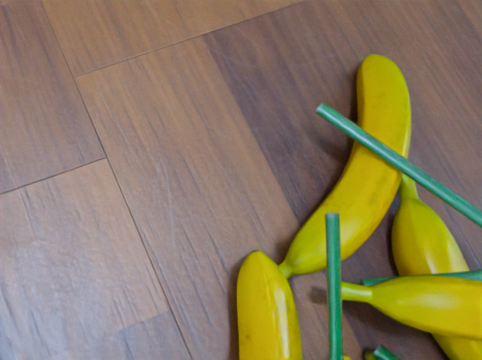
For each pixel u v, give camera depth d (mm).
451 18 398
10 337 329
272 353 289
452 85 380
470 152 364
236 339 327
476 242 345
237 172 361
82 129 371
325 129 370
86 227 350
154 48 391
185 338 328
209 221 350
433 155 364
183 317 332
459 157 363
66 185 359
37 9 401
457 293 275
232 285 337
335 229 268
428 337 326
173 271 341
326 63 386
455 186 357
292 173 360
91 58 388
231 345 326
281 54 389
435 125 371
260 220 350
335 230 268
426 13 399
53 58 388
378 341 326
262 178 359
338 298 268
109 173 361
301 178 359
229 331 329
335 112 334
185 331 329
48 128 371
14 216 352
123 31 395
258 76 383
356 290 297
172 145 367
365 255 343
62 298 336
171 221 351
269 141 368
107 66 386
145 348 326
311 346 325
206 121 373
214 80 382
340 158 363
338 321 268
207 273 340
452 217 350
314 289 336
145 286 338
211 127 371
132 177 360
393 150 323
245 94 379
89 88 381
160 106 376
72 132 370
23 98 379
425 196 355
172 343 327
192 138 369
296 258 325
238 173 361
